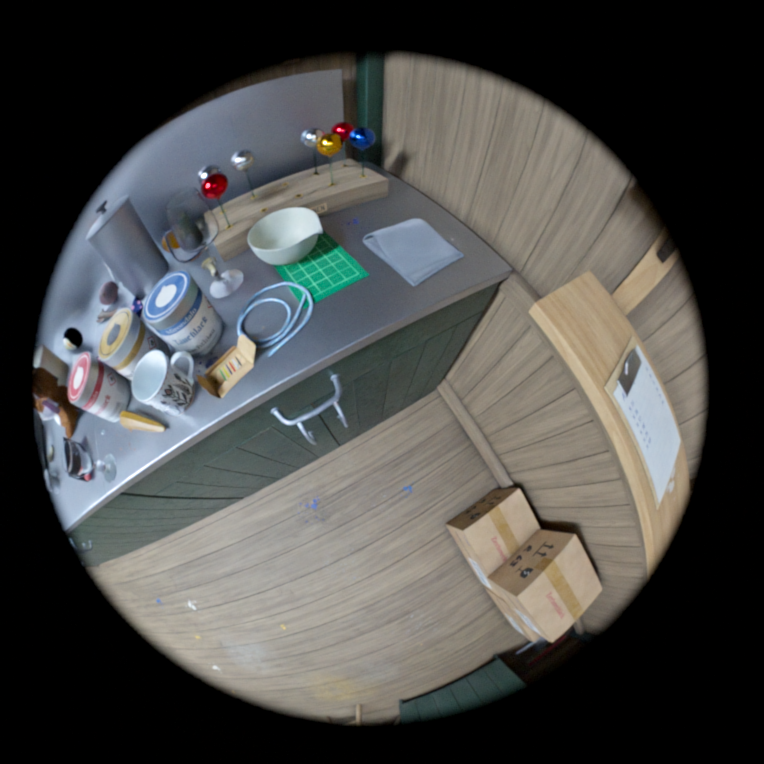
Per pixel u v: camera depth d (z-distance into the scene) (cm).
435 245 49.2
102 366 31.1
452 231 52.5
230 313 44.4
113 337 28.8
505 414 87.9
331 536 106.8
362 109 47.7
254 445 57.9
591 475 55.8
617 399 23.9
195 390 39.2
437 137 44.3
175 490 52.8
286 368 40.5
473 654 80.1
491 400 92.7
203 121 28.7
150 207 40.8
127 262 36.5
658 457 20.8
